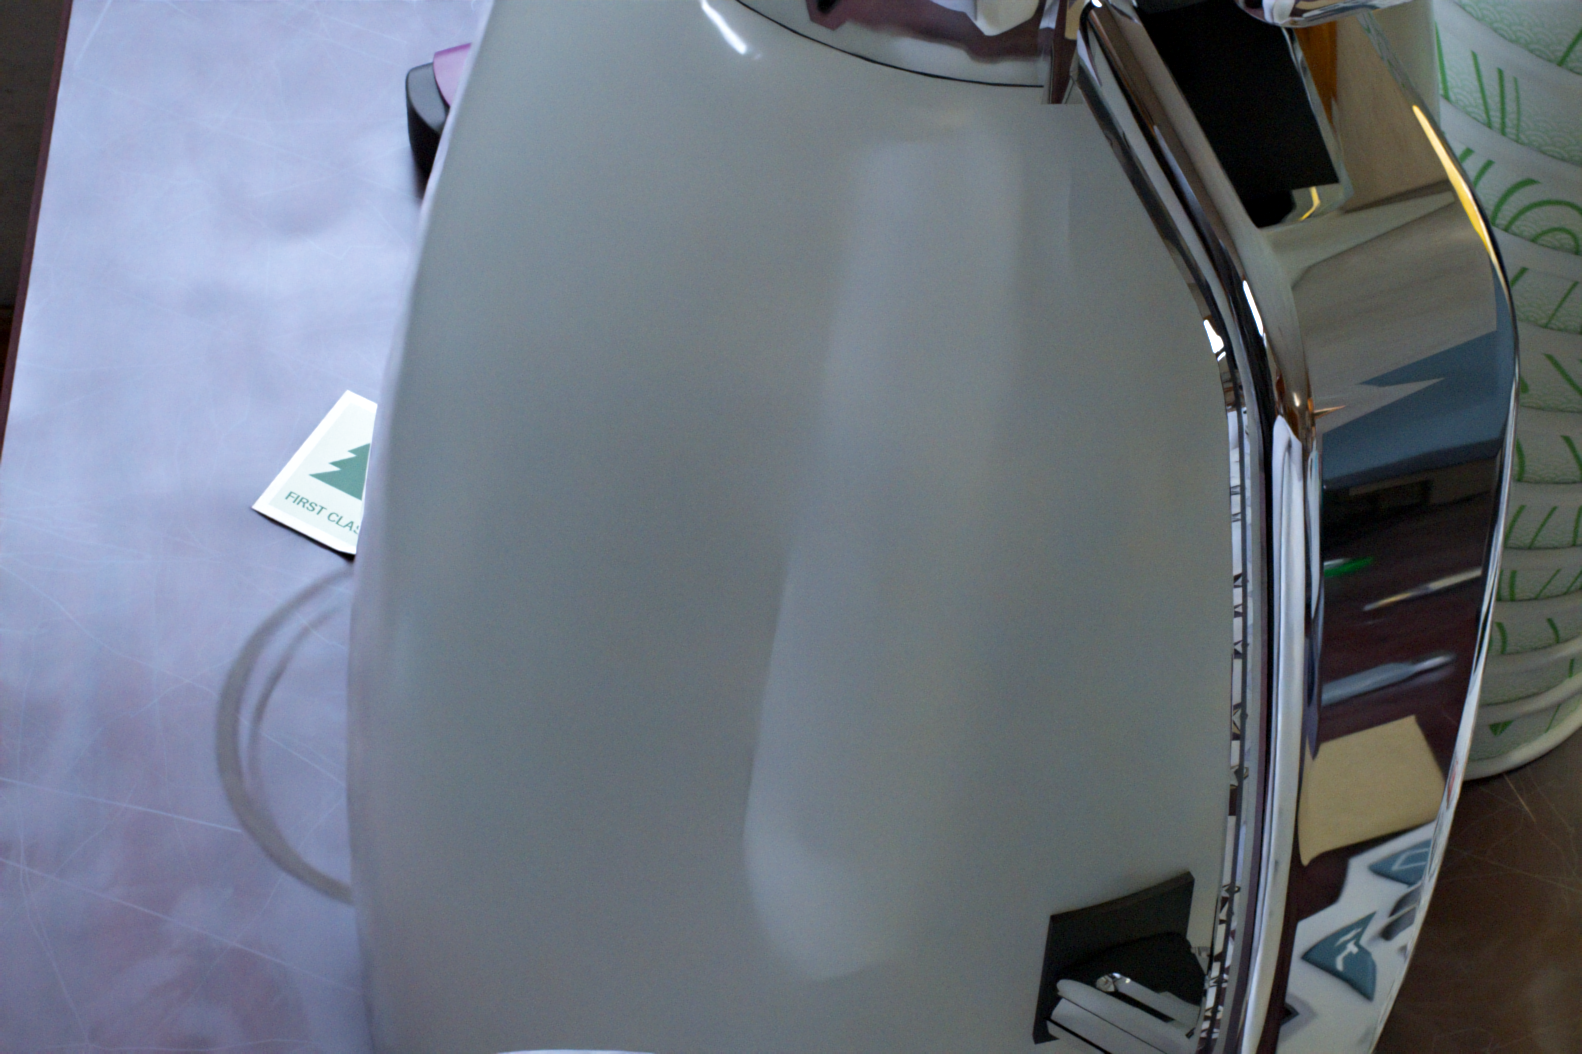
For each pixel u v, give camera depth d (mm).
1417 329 254
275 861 497
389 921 420
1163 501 314
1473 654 273
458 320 337
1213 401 308
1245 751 282
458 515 349
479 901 386
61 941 486
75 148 583
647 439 316
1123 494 311
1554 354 424
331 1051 478
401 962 423
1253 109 259
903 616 319
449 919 396
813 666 326
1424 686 273
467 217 332
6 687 513
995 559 314
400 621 375
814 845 345
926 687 326
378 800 405
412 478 360
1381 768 278
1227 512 319
